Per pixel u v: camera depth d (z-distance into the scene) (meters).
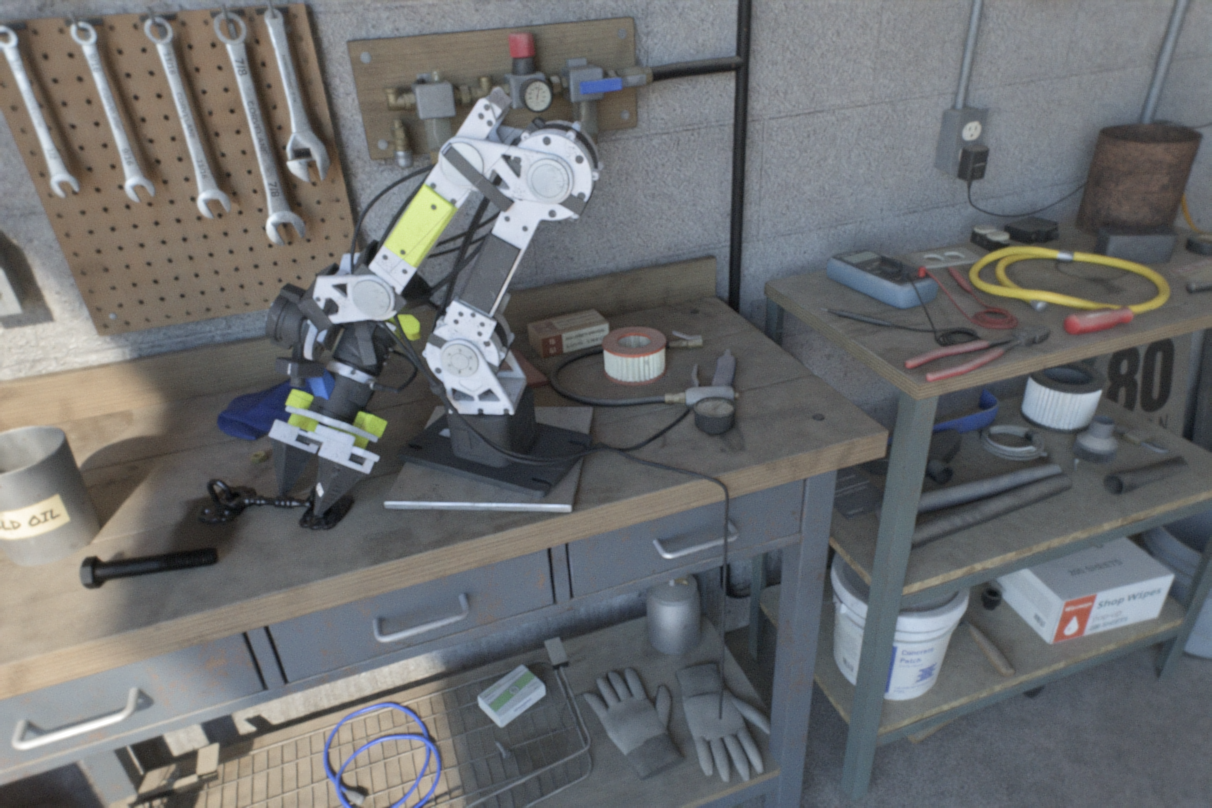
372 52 1.065
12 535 0.845
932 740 1.632
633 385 1.142
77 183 0.989
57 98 0.972
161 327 1.154
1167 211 1.442
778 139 1.347
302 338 0.912
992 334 1.180
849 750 1.490
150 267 1.090
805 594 1.171
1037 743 1.618
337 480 0.865
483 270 0.835
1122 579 1.584
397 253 0.836
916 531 1.335
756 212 1.398
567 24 1.131
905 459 1.135
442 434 1.017
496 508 0.905
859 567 1.324
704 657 1.584
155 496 0.969
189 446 1.062
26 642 0.774
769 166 1.365
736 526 1.061
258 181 1.085
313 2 1.034
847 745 1.493
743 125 1.269
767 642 1.870
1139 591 1.589
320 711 1.591
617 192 1.293
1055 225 1.487
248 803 1.369
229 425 1.081
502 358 0.899
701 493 0.951
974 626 1.597
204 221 1.086
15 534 0.844
